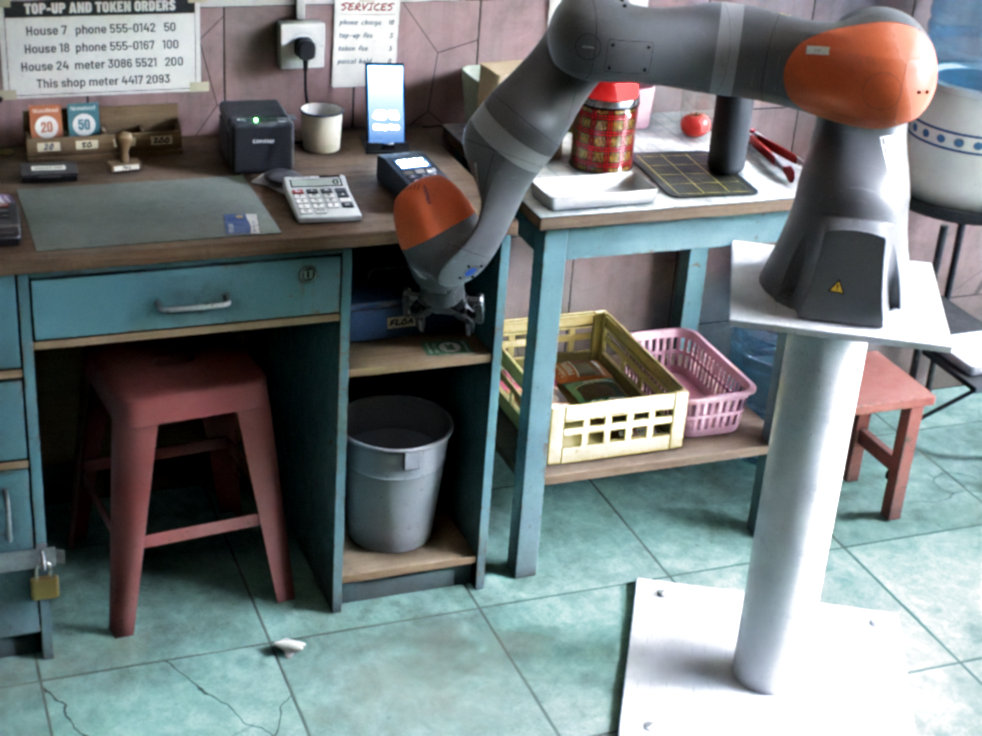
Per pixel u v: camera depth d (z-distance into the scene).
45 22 2.818
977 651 3.003
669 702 2.785
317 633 2.916
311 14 2.989
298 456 3.092
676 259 3.533
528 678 2.838
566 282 3.455
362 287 2.887
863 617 3.056
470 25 3.113
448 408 3.104
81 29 2.846
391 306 2.843
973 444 3.740
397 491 2.949
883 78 2.259
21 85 2.852
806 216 2.442
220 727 2.666
